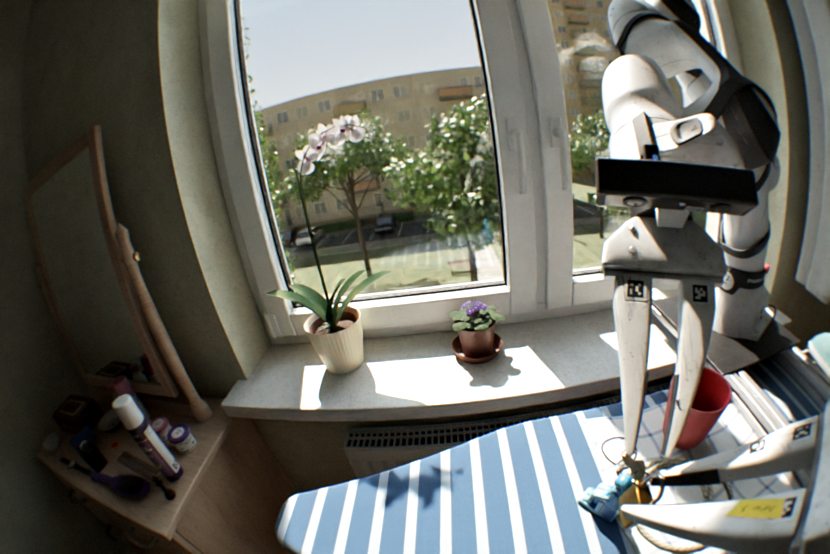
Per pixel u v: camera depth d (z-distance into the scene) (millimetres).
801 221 496
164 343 603
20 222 537
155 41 440
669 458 349
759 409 307
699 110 231
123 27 412
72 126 501
